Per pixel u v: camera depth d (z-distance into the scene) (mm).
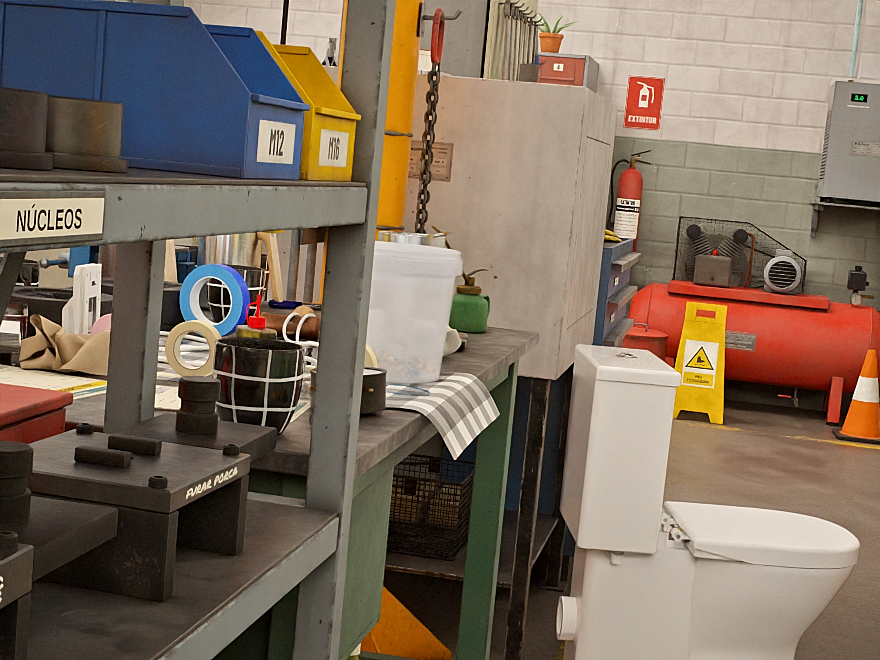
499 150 3411
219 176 1121
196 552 1284
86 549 1038
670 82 8420
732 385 8502
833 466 6684
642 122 8469
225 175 1118
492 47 4307
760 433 7414
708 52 8362
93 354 1917
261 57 1254
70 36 1136
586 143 3487
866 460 6920
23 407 1473
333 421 1469
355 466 1551
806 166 8307
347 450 1470
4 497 1013
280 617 1617
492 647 3713
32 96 835
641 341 7652
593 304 4142
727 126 8377
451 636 3769
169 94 1124
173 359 1960
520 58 4835
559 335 3421
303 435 1648
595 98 3570
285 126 1203
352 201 1386
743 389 8491
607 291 4268
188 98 1121
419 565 3623
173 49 1120
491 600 2920
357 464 1559
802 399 8428
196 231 997
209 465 1229
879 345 7815
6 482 1016
